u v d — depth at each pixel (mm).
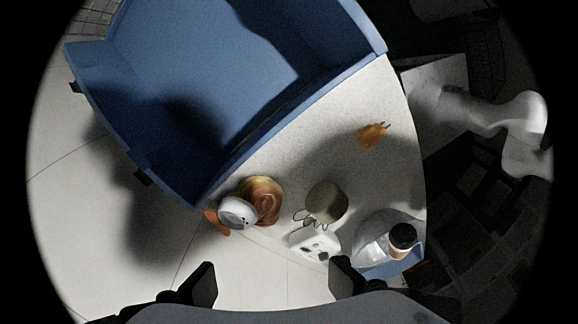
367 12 626
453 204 1250
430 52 710
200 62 182
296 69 201
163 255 167
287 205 350
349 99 230
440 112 353
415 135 262
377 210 380
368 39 89
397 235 235
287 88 217
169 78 187
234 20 152
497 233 533
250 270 294
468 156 1053
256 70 200
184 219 245
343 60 147
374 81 211
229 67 193
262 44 178
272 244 417
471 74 683
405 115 240
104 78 100
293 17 139
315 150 279
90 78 74
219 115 234
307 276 434
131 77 153
